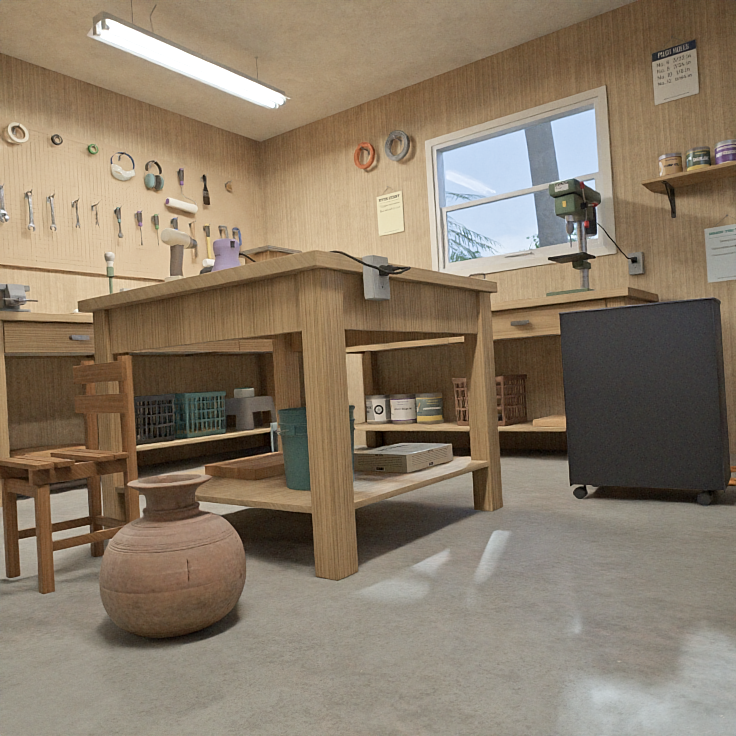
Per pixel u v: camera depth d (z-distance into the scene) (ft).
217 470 7.563
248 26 11.719
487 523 6.986
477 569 5.402
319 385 5.366
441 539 6.433
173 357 14.827
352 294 5.738
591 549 5.789
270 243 17.253
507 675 3.513
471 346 7.659
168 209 14.846
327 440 5.329
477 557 5.746
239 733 3.087
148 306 6.825
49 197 12.511
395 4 11.292
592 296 10.323
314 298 5.374
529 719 3.062
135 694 3.543
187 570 4.165
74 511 9.102
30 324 10.336
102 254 13.481
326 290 5.382
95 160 13.468
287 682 3.580
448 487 9.279
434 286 6.864
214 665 3.850
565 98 12.395
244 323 5.956
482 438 7.604
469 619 4.331
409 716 3.151
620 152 11.856
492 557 5.720
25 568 6.253
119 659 4.015
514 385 12.278
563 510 7.396
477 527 6.835
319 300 5.342
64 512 9.070
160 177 14.422
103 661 3.999
